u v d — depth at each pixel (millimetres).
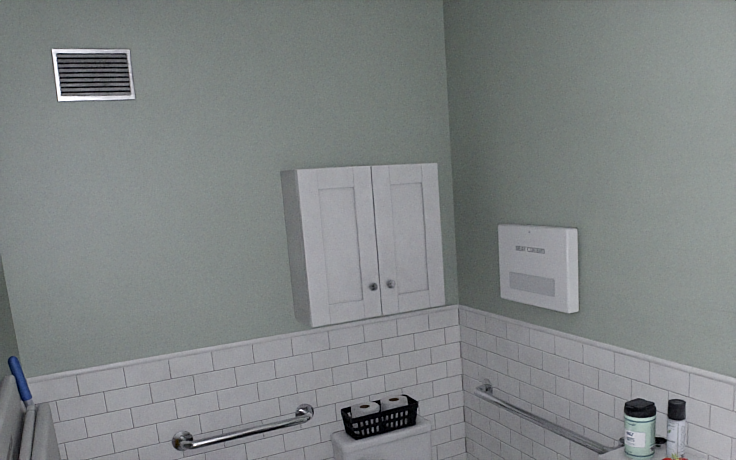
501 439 2802
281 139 2415
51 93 2006
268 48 2337
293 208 2356
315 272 2356
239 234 2390
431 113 2719
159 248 2253
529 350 2528
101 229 2147
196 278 2334
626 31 1868
